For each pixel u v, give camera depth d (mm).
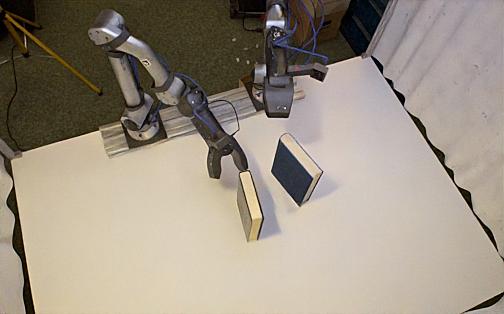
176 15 2880
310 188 1240
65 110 2471
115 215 1282
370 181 1390
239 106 1451
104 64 2646
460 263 1278
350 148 1445
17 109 2454
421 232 1318
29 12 2678
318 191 1361
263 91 1127
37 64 2615
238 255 1247
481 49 1155
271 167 1392
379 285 1232
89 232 1253
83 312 1148
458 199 1379
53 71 2597
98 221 1270
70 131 2408
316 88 1558
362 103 1538
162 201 1312
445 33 1262
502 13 1049
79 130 2414
